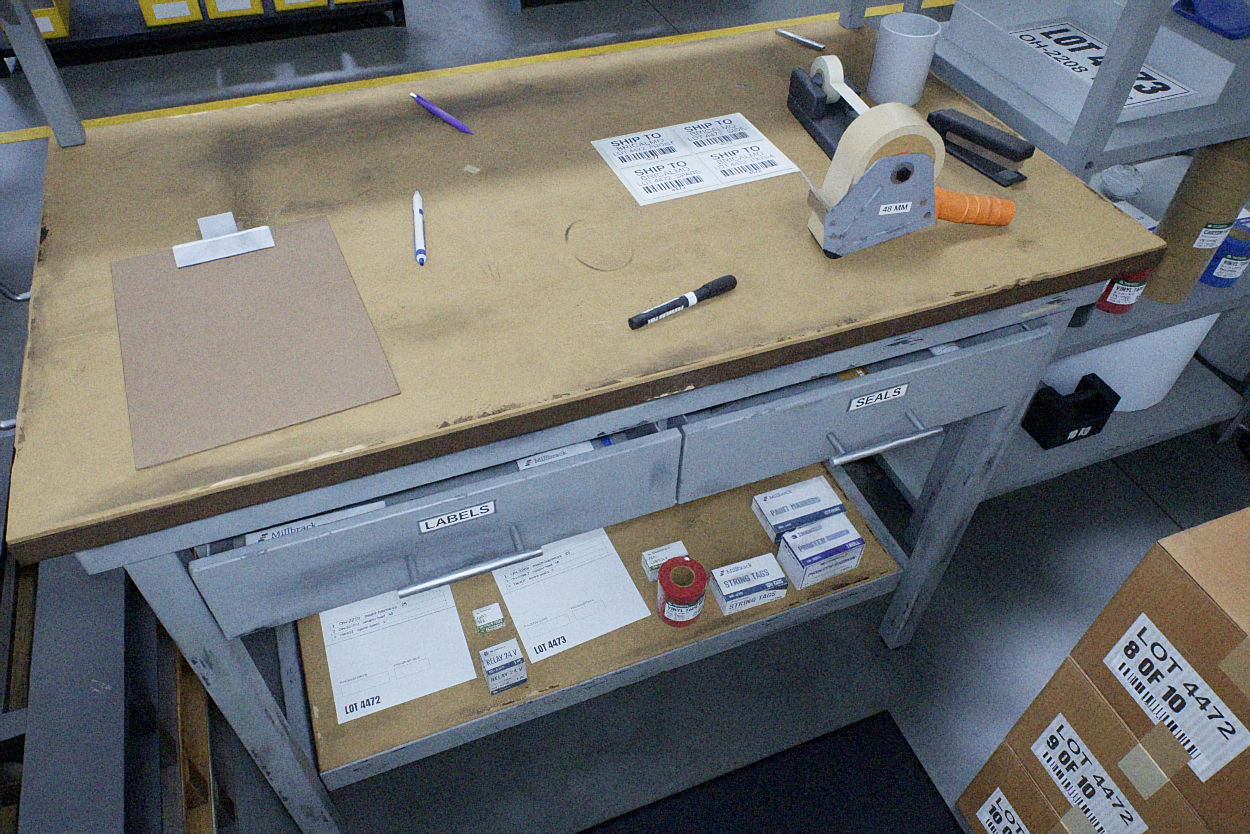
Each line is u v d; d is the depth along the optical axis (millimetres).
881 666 1681
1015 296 975
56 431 776
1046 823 1278
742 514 1649
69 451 761
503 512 920
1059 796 1239
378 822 1461
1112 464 2054
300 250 965
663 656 1445
